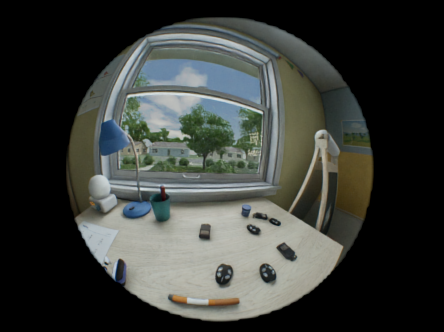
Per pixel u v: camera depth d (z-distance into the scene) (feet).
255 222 1.113
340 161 1.683
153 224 0.860
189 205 1.434
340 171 1.579
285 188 2.343
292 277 0.306
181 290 0.273
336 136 2.457
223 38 1.061
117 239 0.454
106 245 0.311
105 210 0.661
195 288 0.311
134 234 0.620
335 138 2.532
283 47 1.219
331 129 2.665
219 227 1.008
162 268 0.404
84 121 0.583
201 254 0.623
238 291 0.300
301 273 0.304
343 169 1.495
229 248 0.712
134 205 0.994
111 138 0.506
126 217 0.798
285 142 2.050
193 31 0.770
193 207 1.392
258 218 1.190
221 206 1.507
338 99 1.696
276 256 0.565
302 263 0.397
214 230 0.951
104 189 0.719
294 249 0.587
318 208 1.832
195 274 0.426
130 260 0.341
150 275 0.306
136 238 0.586
